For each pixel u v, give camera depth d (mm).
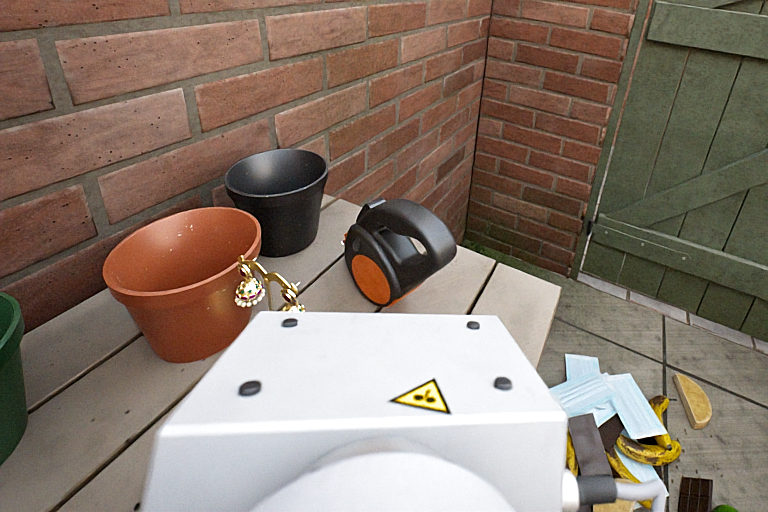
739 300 1289
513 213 1542
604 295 1464
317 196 496
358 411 110
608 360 1222
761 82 1083
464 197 1548
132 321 399
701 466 982
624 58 1209
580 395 1070
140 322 336
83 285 425
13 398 285
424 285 481
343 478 77
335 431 104
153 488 94
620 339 1296
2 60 330
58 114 374
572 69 1278
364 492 74
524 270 1539
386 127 906
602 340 1285
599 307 1409
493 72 1392
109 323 394
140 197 457
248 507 98
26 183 363
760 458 1013
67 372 348
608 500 130
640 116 1239
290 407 109
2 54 329
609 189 1353
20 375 293
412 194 1113
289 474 101
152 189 467
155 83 442
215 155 531
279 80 596
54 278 400
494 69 1387
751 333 1306
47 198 380
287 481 100
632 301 1451
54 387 336
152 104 444
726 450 1022
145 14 418
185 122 482
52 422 313
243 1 515
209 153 522
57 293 406
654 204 1285
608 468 927
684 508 886
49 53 358
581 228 1442
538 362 405
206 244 421
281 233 479
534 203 1490
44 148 368
